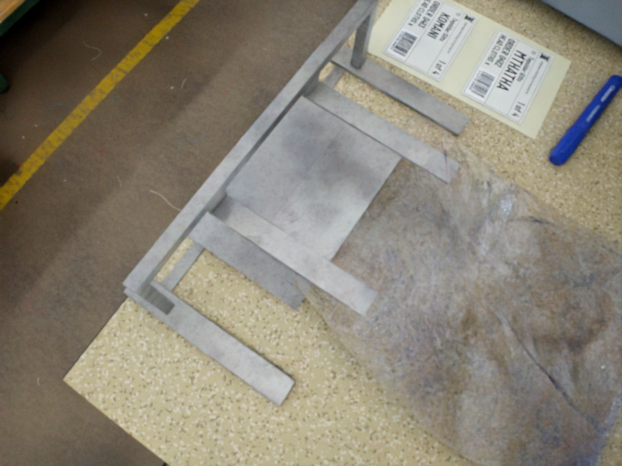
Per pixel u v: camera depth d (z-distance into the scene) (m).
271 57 1.609
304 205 0.475
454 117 0.513
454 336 0.445
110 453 1.216
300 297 0.447
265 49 1.618
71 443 1.219
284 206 0.474
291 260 0.396
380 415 0.422
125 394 0.421
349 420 0.420
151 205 1.432
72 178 1.452
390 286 0.458
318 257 0.397
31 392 1.255
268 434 0.414
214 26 1.643
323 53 0.414
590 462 0.412
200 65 1.591
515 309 0.455
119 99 1.543
